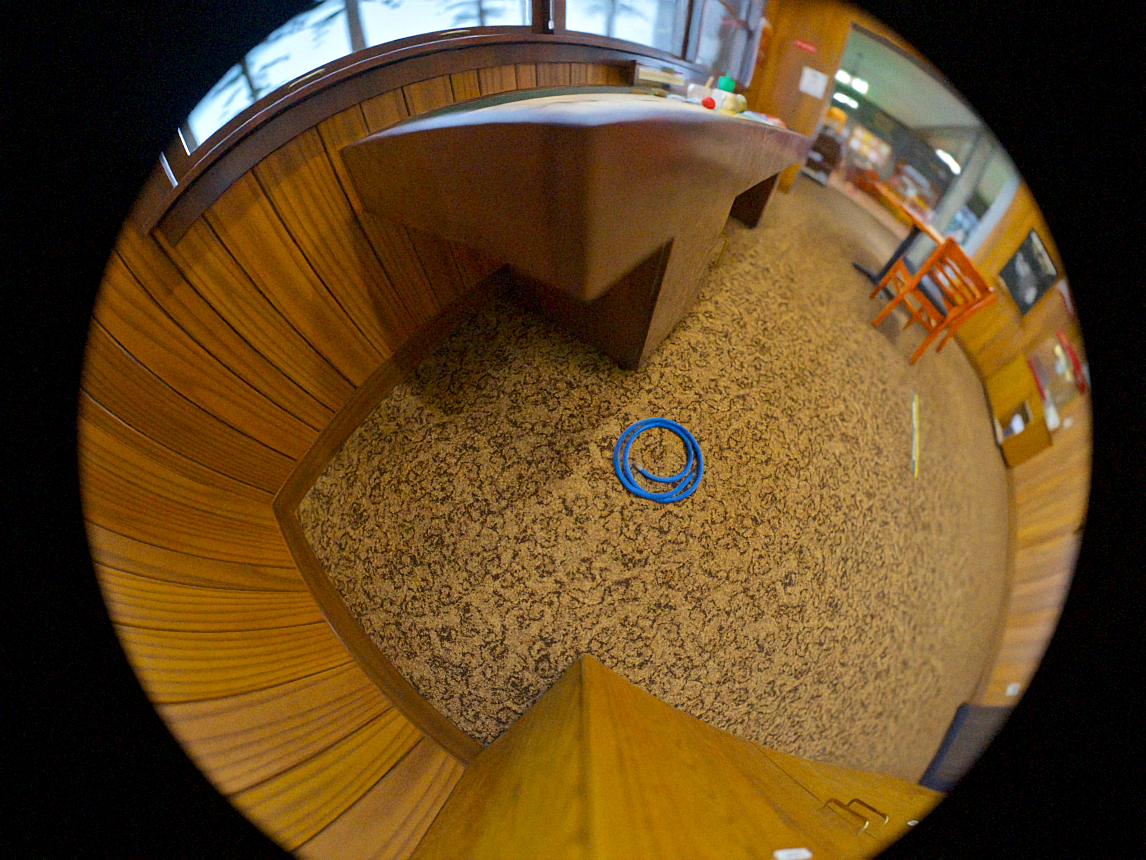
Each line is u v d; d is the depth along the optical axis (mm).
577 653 645
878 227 2385
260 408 490
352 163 285
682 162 225
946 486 802
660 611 690
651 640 659
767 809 130
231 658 160
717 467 847
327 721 253
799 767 298
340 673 406
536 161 169
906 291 883
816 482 828
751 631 655
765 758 335
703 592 707
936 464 853
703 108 500
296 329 499
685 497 801
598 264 253
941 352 1256
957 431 947
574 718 314
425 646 625
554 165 165
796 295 1213
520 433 878
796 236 1534
